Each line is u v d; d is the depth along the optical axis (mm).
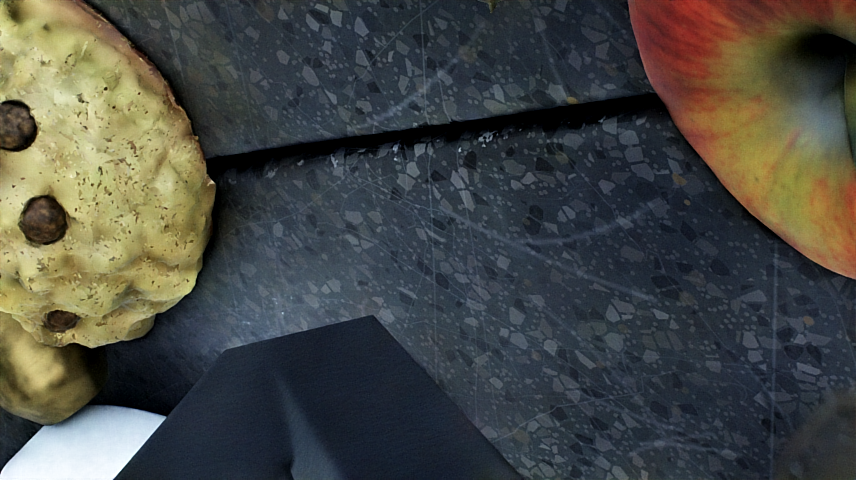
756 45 192
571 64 289
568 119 301
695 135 205
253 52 332
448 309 345
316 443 103
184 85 349
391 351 114
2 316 402
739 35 192
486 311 339
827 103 194
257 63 333
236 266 377
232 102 344
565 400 342
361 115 325
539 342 336
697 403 322
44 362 404
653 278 309
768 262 291
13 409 409
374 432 102
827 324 292
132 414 420
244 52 333
